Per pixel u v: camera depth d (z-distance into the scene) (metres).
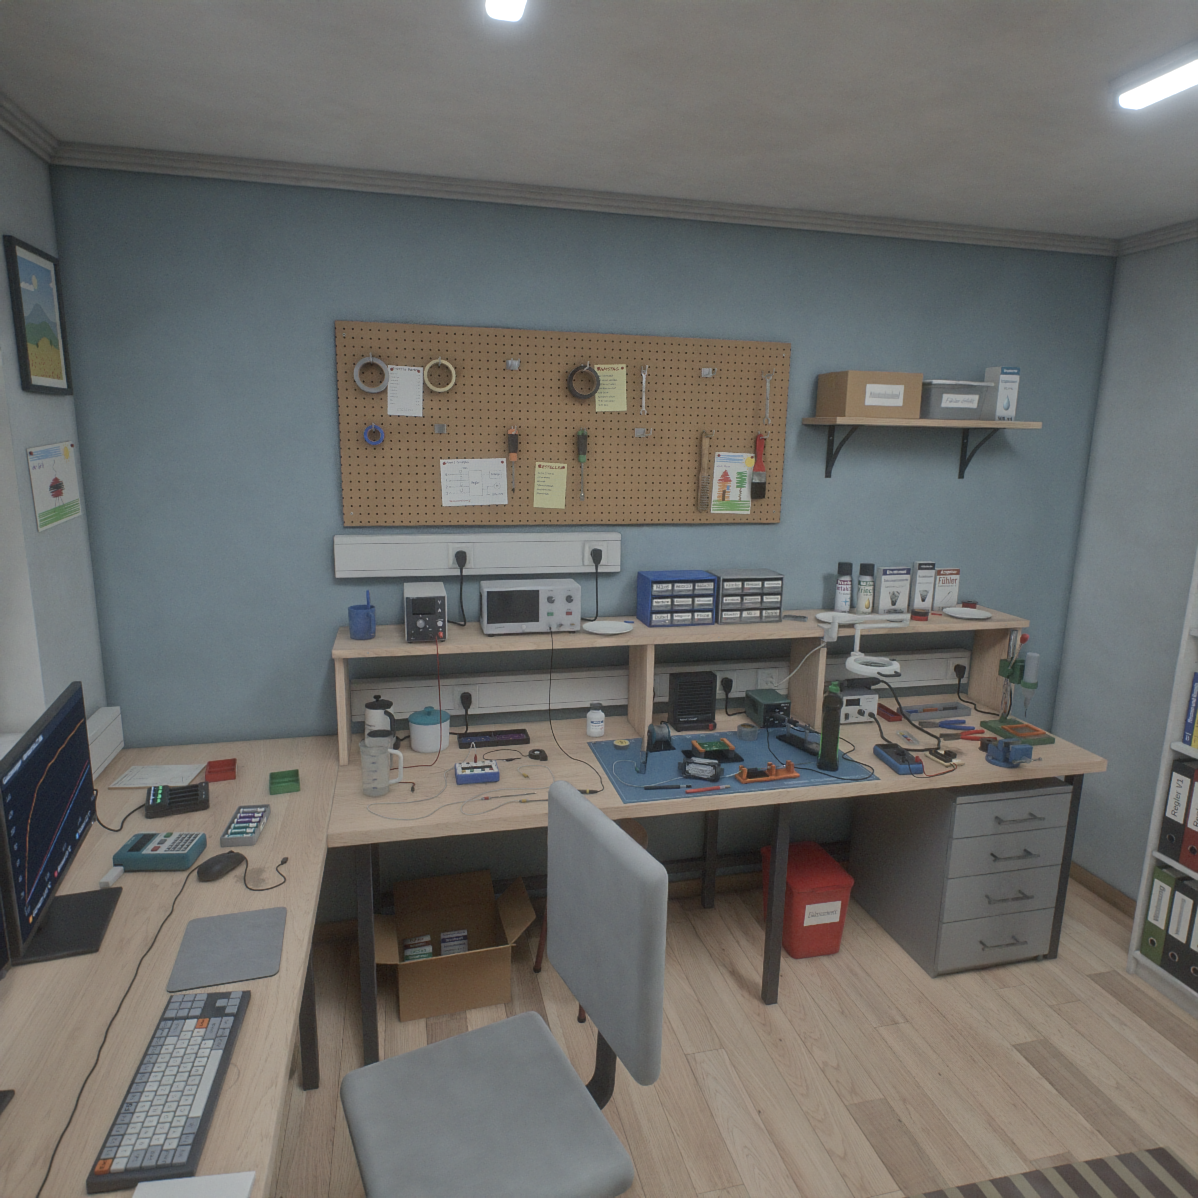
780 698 2.841
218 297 2.353
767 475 2.850
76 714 1.740
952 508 3.083
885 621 2.846
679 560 2.859
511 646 2.463
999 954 2.710
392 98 1.833
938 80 1.688
